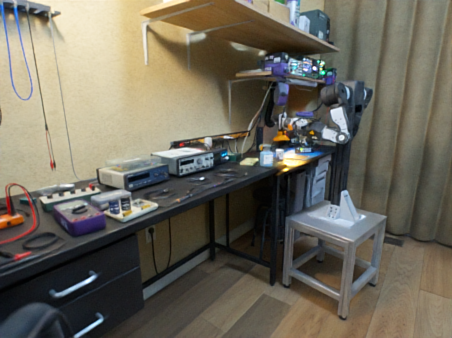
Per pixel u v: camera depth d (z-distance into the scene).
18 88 1.016
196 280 1.812
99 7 1.203
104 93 1.276
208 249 2.065
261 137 2.223
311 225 1.522
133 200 0.976
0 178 1.012
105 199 0.887
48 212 0.872
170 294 1.680
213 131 1.936
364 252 2.137
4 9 0.953
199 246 1.997
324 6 2.397
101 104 1.272
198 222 1.949
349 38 2.345
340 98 1.306
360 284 1.545
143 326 1.439
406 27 2.077
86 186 1.145
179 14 1.266
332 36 2.412
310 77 2.147
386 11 2.139
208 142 1.807
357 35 2.266
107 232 0.734
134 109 1.412
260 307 1.569
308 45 1.966
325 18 1.986
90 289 0.743
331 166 2.491
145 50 1.409
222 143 1.859
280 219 2.193
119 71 1.318
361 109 1.469
